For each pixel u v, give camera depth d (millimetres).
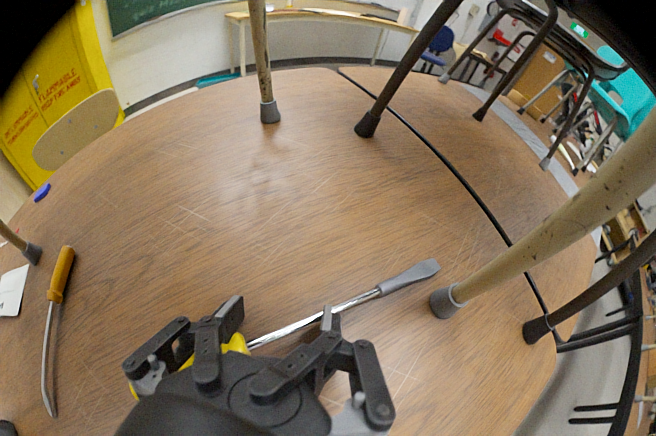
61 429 90
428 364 197
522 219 307
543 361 220
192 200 215
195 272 190
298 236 220
